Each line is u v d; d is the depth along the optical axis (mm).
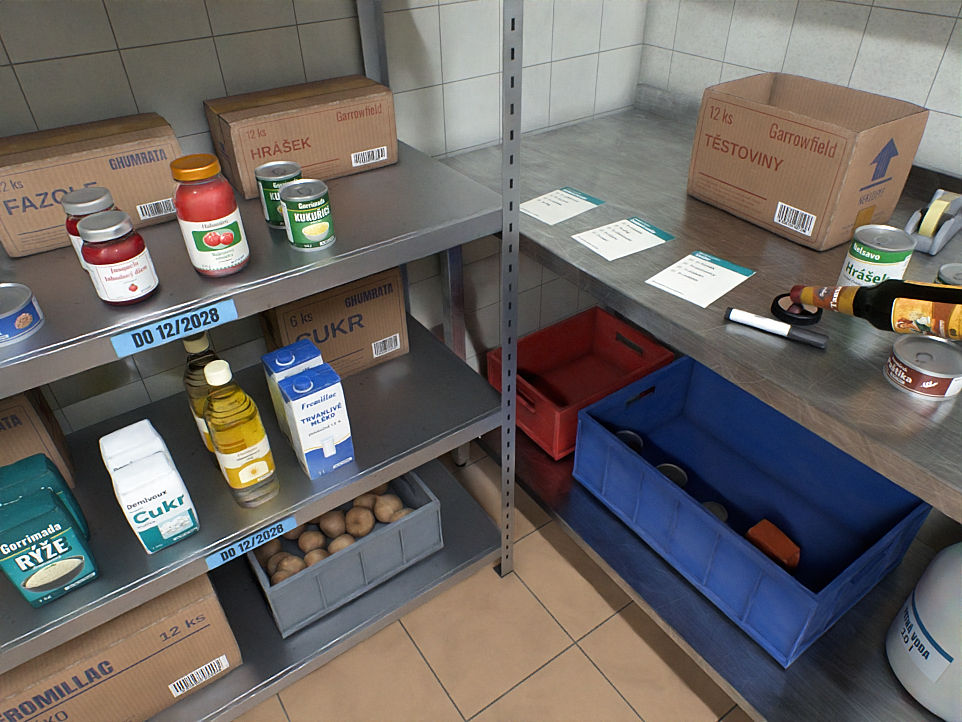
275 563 1473
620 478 1477
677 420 1779
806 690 1214
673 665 1465
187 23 1091
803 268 1057
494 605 1591
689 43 1570
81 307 847
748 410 1600
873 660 1256
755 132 1118
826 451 1456
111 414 1346
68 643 1138
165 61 1099
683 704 1397
